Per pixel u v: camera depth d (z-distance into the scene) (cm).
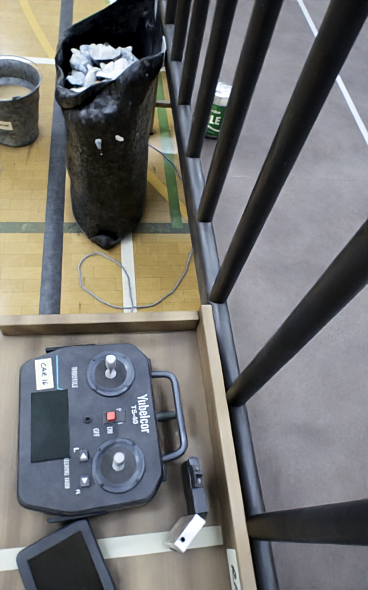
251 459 51.5
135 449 42.9
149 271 174.3
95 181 149.6
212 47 59.6
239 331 75.1
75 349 47.7
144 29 140.9
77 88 138.0
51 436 42.6
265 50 44.9
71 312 160.1
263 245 85.8
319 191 96.3
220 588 41.7
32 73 188.2
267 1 40.5
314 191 96.0
